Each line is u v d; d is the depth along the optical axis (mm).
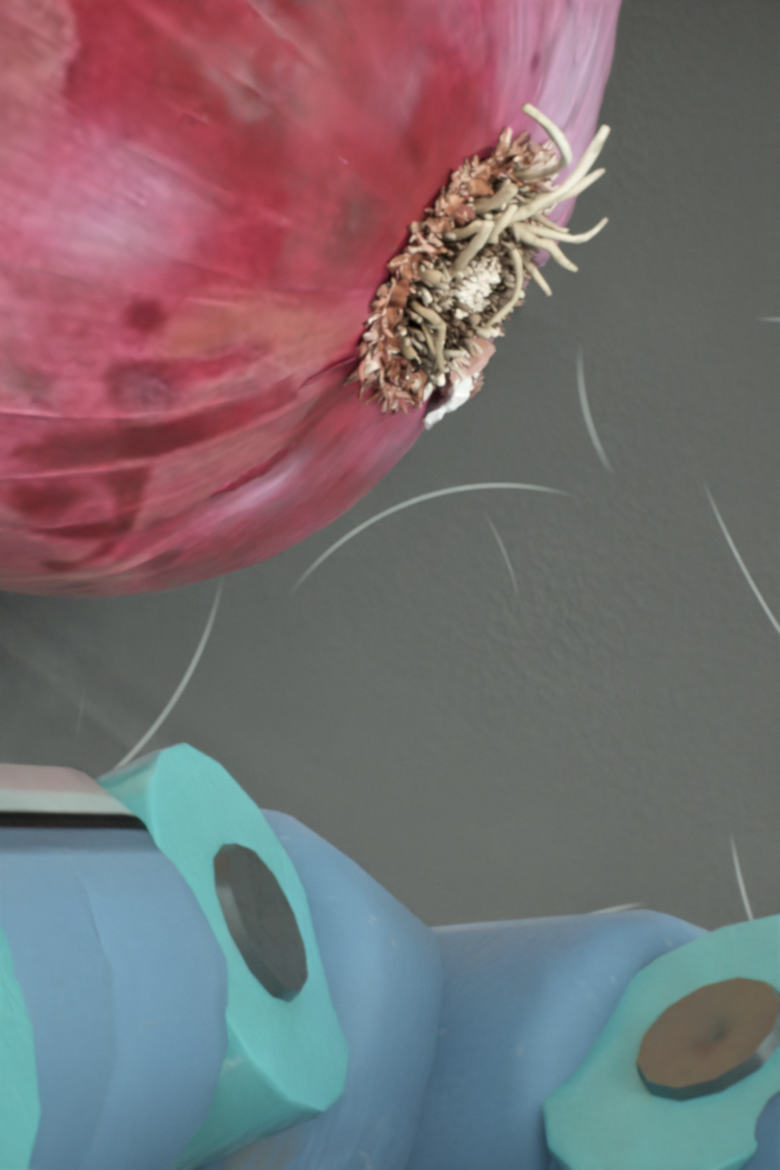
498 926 121
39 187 188
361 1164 112
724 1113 106
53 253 190
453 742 267
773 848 282
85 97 186
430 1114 114
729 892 279
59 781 100
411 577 267
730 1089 106
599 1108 109
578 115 216
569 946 116
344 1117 111
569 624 274
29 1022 86
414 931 118
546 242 213
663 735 278
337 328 203
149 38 186
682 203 285
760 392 287
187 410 199
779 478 287
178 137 188
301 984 107
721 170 288
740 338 287
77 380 195
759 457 286
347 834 262
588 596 276
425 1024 115
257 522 217
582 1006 113
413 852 264
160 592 256
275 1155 109
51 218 189
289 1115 105
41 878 91
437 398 223
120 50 186
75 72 186
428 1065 115
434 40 197
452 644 269
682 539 281
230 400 200
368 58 193
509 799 269
